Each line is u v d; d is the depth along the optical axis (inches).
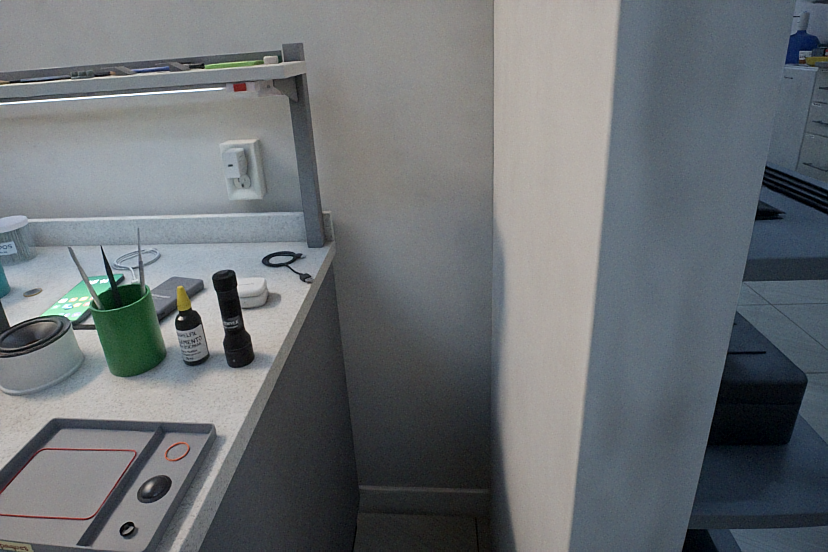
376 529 47.08
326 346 35.84
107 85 28.49
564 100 15.27
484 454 45.30
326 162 37.06
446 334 41.20
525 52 21.60
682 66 10.82
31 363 21.91
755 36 10.46
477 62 33.58
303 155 34.16
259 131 36.73
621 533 15.76
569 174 14.98
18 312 29.69
